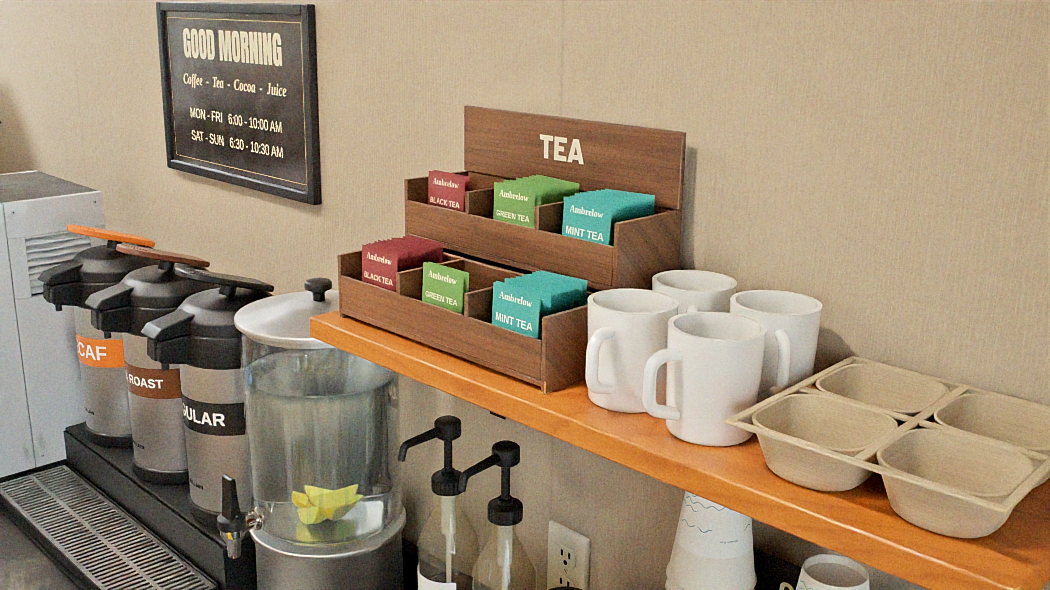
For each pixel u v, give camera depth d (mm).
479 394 1003
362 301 1158
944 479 787
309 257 1616
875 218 935
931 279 907
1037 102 816
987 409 863
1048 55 804
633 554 1233
